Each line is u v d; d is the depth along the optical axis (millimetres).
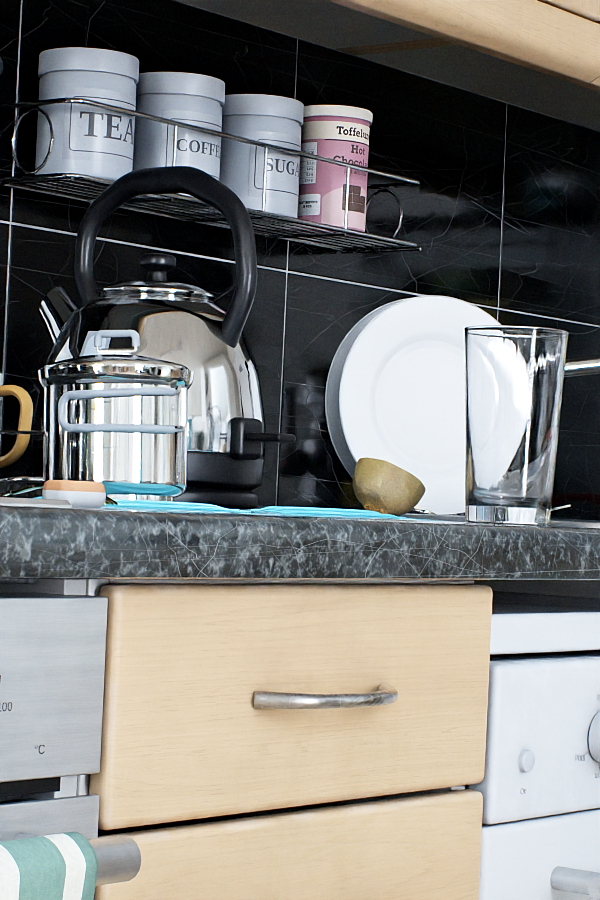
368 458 1817
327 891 1460
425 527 1505
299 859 1436
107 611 1299
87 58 1981
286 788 1423
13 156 1984
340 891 1471
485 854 1613
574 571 1653
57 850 1163
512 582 2135
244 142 2121
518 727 1634
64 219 2086
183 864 1347
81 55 1980
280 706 1395
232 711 1380
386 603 1503
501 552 1575
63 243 2085
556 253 2761
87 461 1538
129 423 1539
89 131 1981
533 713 1649
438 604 1551
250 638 1392
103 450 1536
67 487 1378
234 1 2199
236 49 2274
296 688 1429
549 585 2110
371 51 2412
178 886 1344
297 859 1434
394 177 2309
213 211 2155
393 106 2488
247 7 2224
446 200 2573
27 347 2052
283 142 2180
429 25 2011
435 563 1512
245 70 2286
